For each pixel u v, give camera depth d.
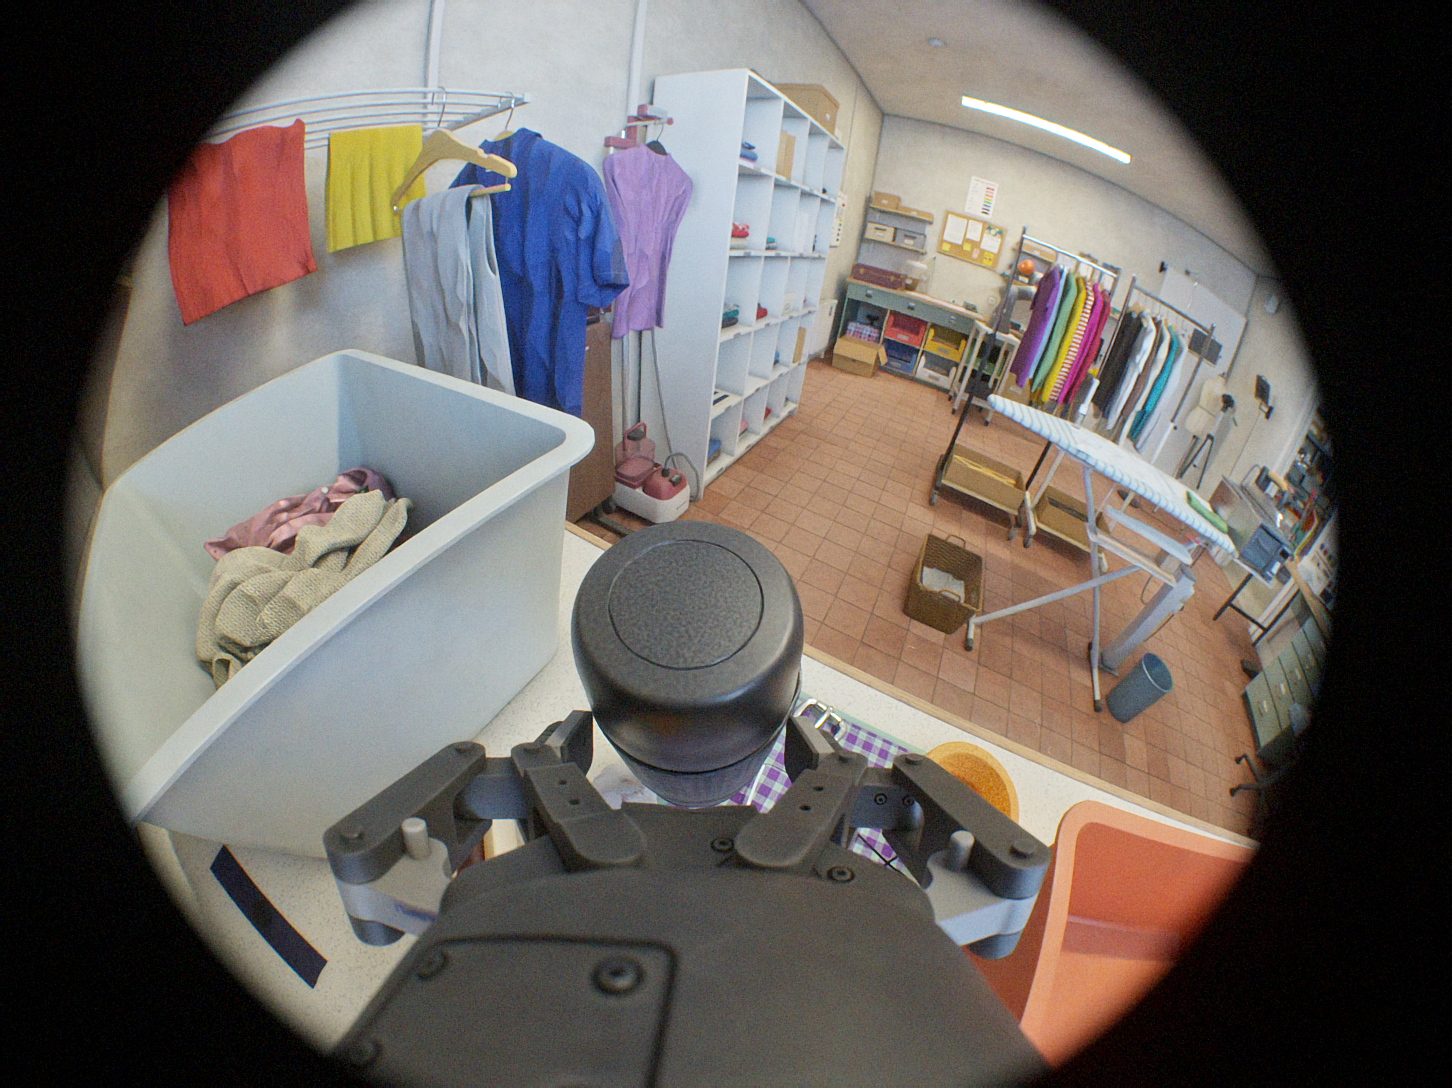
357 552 0.346
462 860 0.080
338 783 0.178
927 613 1.622
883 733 0.345
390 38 0.402
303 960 0.134
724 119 1.072
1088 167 2.199
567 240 0.578
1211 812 0.799
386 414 0.397
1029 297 2.726
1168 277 2.284
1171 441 3.068
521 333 0.774
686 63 1.128
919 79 2.013
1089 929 0.180
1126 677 1.227
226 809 0.104
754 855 0.057
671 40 1.000
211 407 0.547
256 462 0.354
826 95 1.436
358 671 0.172
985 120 2.338
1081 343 1.415
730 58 1.269
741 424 2.387
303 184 0.363
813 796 0.080
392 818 0.062
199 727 0.087
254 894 0.154
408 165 0.577
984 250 3.471
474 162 0.434
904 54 1.675
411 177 0.503
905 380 4.102
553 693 0.357
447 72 0.581
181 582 0.268
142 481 0.221
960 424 2.166
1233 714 1.137
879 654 1.496
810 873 0.061
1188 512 0.818
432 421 0.348
